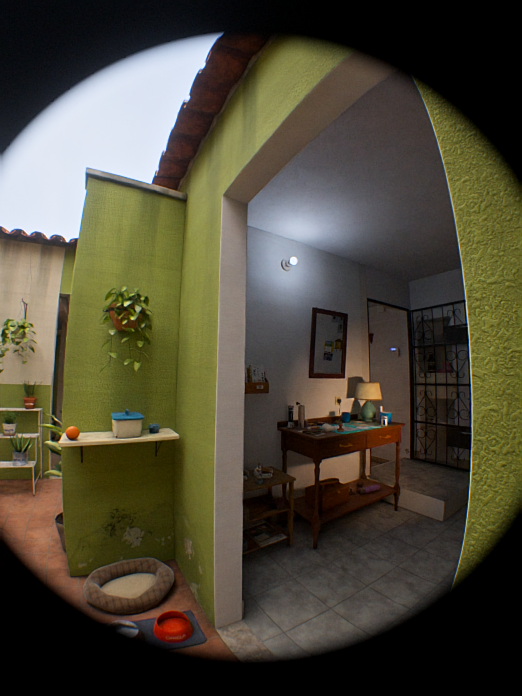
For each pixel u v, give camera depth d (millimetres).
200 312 1465
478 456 366
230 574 1167
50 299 2969
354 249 2633
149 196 1771
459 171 403
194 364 1496
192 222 1720
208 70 1152
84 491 1440
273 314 2302
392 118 1162
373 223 2149
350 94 752
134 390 1636
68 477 1407
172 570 1532
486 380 368
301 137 949
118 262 1645
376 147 1366
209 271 1387
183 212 1889
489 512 337
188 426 1519
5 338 2436
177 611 1132
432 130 1190
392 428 2305
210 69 1146
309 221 2167
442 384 2945
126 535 1524
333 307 2683
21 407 2732
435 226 2113
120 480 1546
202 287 1463
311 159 1495
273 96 947
